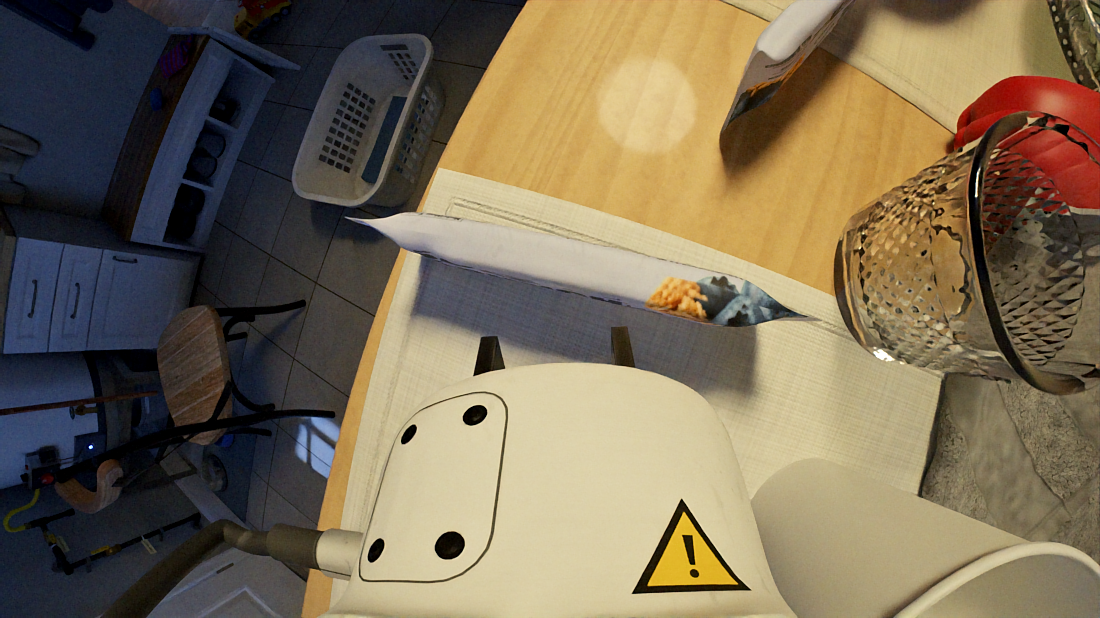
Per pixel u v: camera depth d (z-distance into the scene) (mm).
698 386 172
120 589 807
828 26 138
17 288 712
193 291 1549
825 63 164
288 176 1459
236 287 1496
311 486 1387
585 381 73
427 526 53
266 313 1217
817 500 115
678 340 174
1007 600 62
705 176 175
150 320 1283
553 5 191
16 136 736
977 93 144
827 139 164
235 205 1523
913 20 152
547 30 191
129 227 1100
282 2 1464
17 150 742
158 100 1052
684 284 122
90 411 944
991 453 130
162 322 1349
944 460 133
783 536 114
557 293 184
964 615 74
